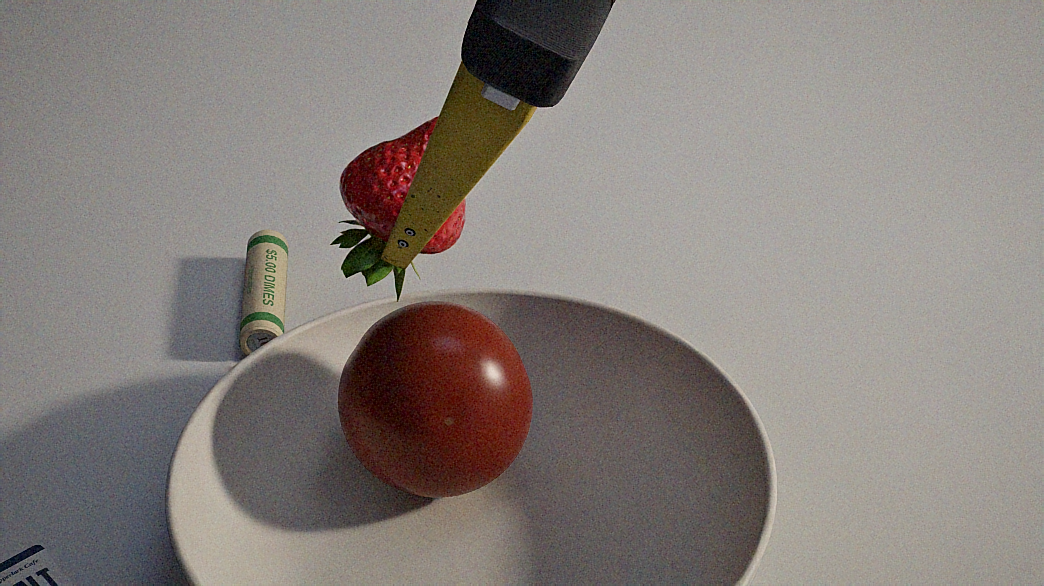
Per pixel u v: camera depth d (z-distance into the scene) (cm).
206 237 87.7
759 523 66.0
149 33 102.5
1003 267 85.4
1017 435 76.6
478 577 69.5
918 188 90.4
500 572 69.7
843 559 71.2
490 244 87.1
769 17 103.3
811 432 76.8
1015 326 82.1
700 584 67.8
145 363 80.6
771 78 98.3
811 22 102.8
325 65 99.7
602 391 75.5
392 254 58.8
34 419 77.8
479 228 88.1
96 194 90.5
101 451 76.2
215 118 95.7
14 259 86.5
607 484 73.3
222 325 82.6
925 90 97.3
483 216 88.8
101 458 75.9
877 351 80.8
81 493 74.3
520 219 88.6
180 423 77.5
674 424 73.4
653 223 88.3
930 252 86.3
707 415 72.2
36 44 101.7
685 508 71.3
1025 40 101.1
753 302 83.5
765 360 80.4
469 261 86.1
